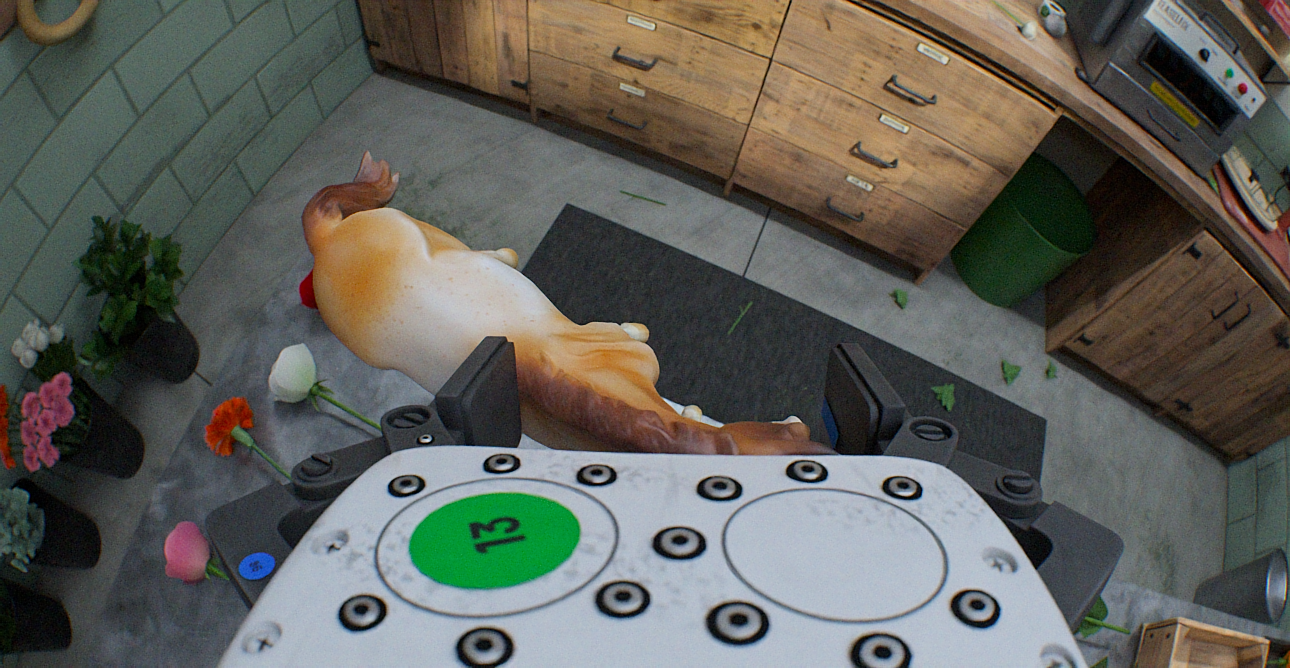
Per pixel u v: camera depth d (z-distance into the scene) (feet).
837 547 0.201
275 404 1.694
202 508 1.480
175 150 4.124
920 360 5.445
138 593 1.274
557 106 5.906
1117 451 5.174
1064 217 5.515
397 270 0.544
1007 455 5.027
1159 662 1.294
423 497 0.237
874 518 0.220
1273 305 3.163
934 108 4.076
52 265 3.037
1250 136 3.583
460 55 5.770
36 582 3.002
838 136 4.771
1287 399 3.643
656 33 4.665
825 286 5.745
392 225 0.565
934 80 3.874
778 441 0.442
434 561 0.191
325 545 0.205
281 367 1.581
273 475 1.583
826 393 0.491
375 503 0.233
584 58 5.212
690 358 5.195
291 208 5.531
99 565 3.404
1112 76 3.174
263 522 0.277
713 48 4.569
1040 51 3.506
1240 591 3.358
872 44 3.890
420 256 0.554
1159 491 4.952
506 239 5.603
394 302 0.544
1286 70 2.325
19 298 2.712
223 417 1.474
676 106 5.283
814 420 5.031
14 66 1.932
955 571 0.182
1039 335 5.805
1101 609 1.467
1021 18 3.752
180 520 1.441
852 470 0.266
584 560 0.196
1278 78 2.799
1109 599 1.604
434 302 0.552
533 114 6.241
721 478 0.251
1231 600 3.455
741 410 5.016
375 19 5.704
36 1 1.857
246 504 0.290
